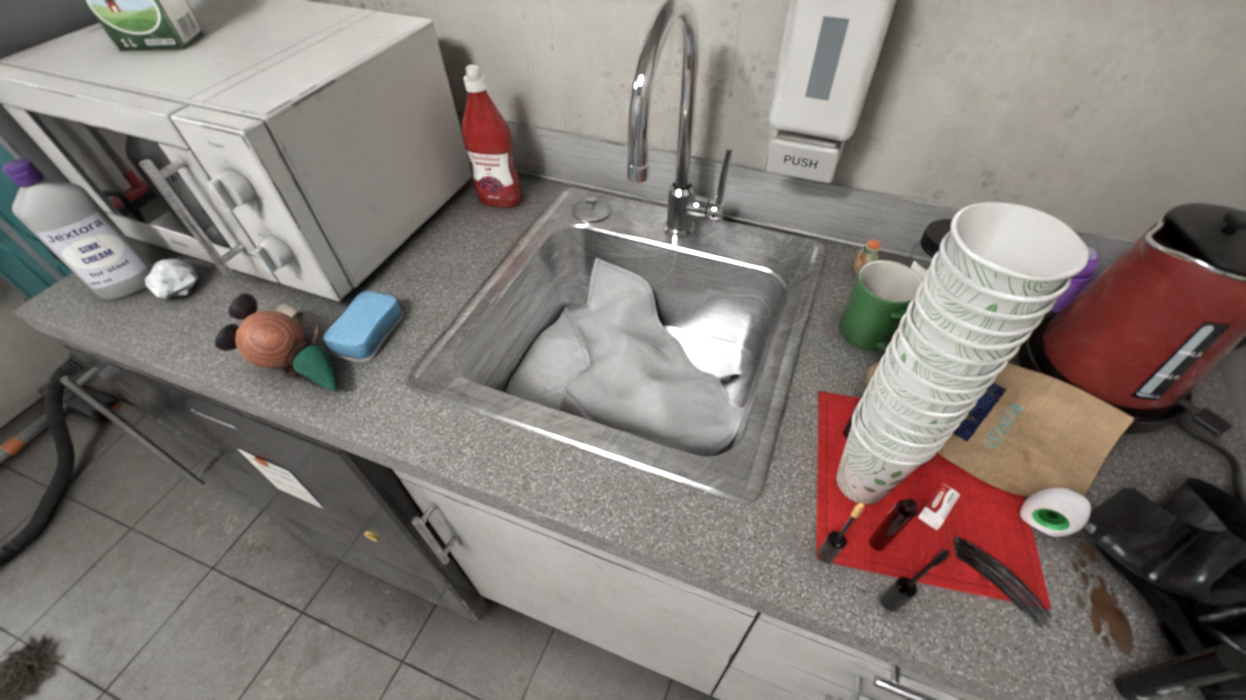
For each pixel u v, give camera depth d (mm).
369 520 934
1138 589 523
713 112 820
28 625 1369
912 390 437
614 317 925
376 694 1265
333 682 1281
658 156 899
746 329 936
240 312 682
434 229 919
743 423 730
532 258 872
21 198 696
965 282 356
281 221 688
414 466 634
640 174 624
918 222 818
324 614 1379
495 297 807
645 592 787
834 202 844
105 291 800
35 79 682
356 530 1040
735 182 881
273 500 1138
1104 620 517
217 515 1552
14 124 755
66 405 1759
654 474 620
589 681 1278
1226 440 641
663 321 997
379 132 765
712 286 902
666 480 615
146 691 1273
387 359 735
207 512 1558
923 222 815
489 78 919
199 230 706
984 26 630
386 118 770
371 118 745
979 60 655
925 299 399
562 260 956
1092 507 590
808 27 612
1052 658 497
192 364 732
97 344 762
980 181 752
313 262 731
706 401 881
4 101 726
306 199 689
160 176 648
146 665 1308
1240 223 517
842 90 645
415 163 848
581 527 581
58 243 735
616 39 795
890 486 551
